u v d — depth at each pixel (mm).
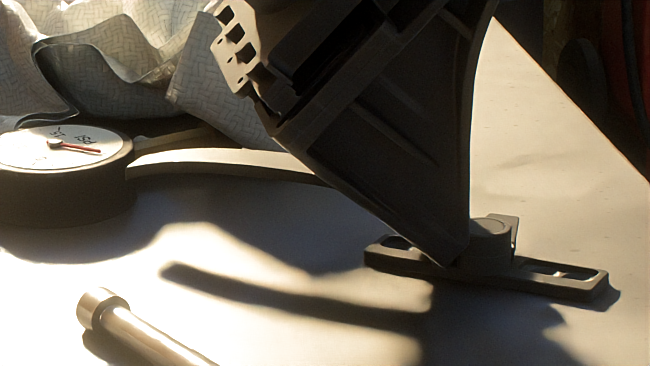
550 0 3458
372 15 578
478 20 575
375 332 604
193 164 672
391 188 610
